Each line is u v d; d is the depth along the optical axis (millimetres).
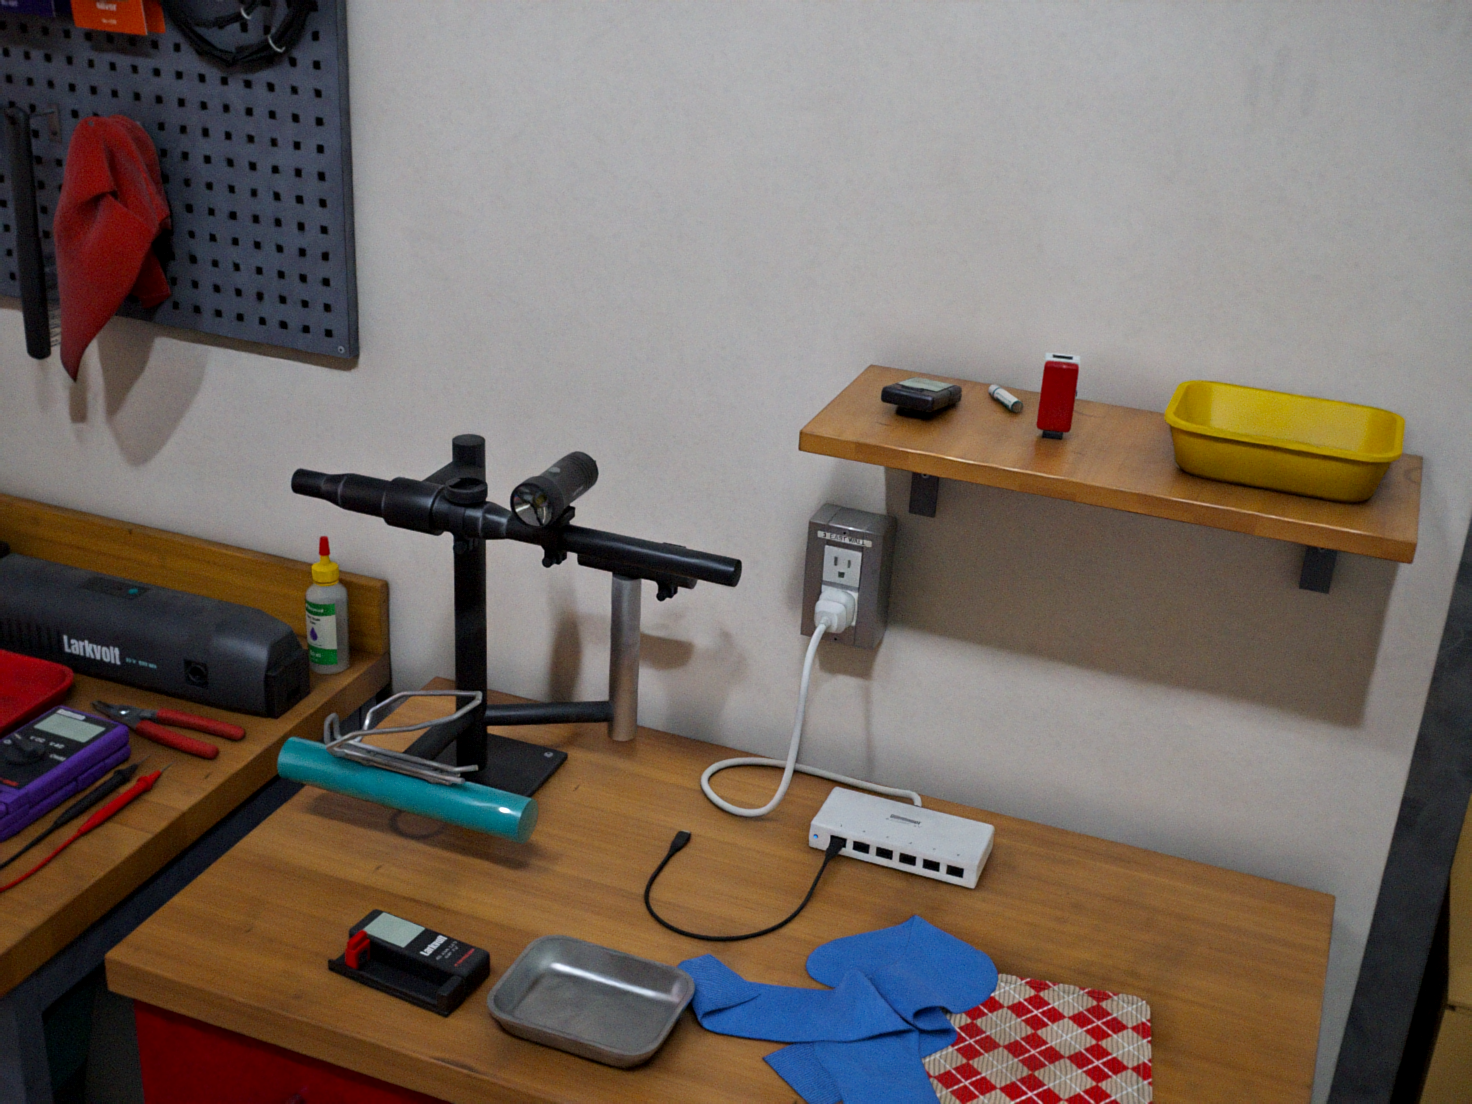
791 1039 1305
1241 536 1465
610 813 1577
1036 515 1524
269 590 1848
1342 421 1341
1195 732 1546
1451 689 1447
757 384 1575
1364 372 1380
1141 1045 1321
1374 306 1359
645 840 1540
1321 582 1438
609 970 1356
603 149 1545
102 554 1916
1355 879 1542
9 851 1475
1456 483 1386
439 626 1809
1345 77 1306
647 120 1520
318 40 1608
